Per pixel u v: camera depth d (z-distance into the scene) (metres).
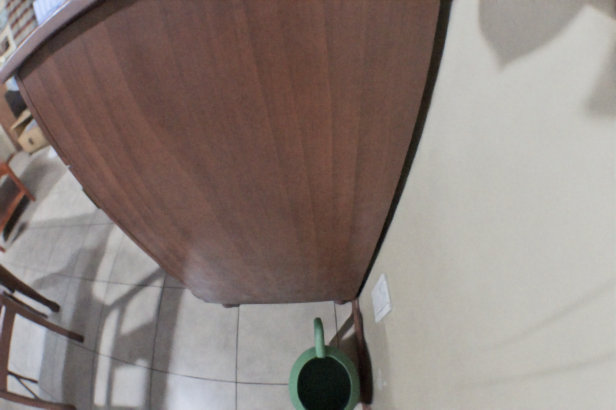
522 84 0.097
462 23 0.134
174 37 0.149
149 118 0.207
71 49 0.122
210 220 0.352
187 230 0.371
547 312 0.087
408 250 0.322
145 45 0.147
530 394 0.080
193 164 0.263
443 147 0.211
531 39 0.076
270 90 0.201
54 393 0.459
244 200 0.319
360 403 0.587
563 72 0.063
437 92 0.203
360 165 0.280
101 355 0.637
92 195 0.287
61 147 0.207
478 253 0.165
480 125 0.149
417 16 0.145
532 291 0.103
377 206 0.344
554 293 0.084
